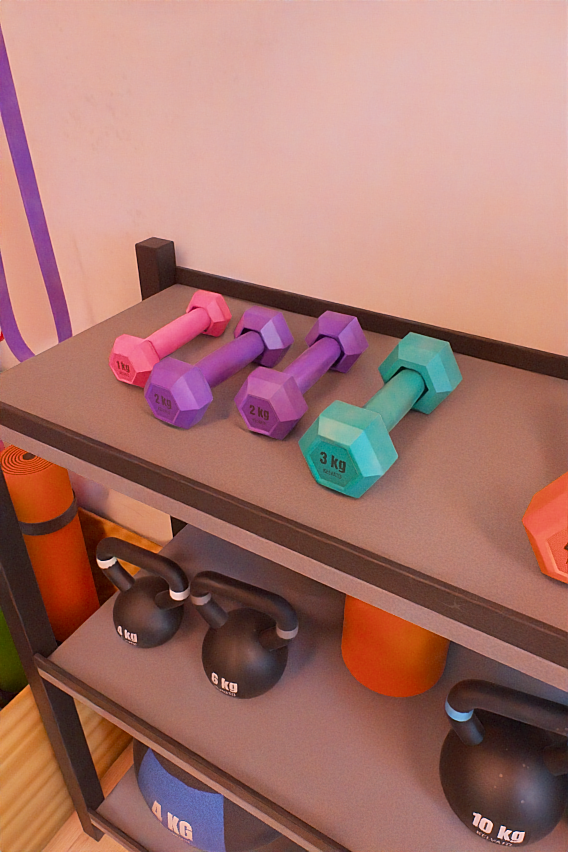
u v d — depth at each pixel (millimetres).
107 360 720
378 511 511
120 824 1132
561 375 686
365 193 730
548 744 684
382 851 703
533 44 579
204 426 611
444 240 709
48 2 825
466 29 600
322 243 790
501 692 641
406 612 441
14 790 1061
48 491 1170
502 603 434
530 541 448
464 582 450
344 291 807
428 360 592
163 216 899
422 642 792
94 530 1381
